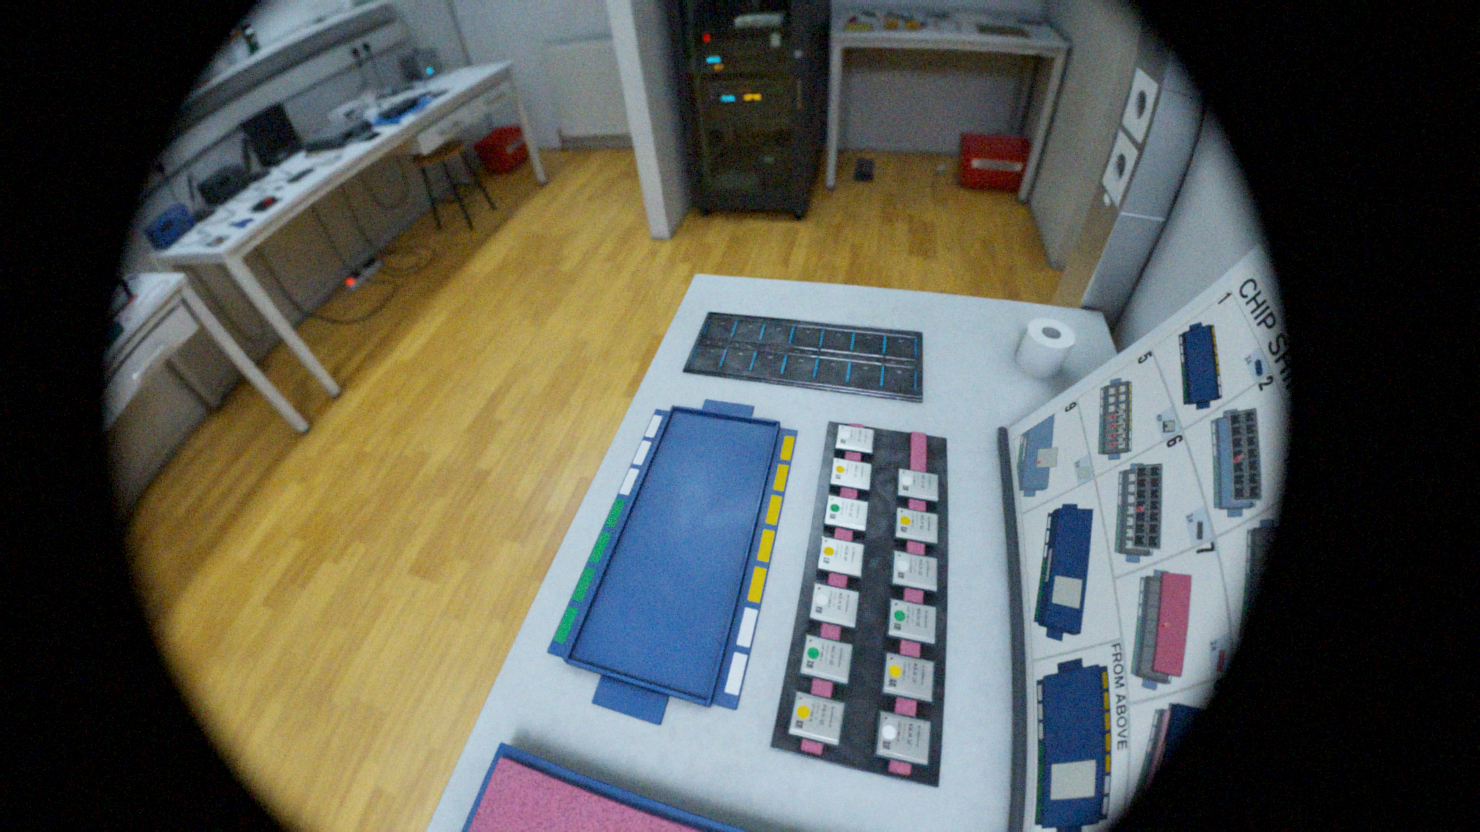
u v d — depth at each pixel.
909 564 0.493
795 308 0.804
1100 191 0.684
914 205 2.622
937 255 2.299
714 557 0.535
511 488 1.686
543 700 0.460
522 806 0.369
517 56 3.292
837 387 0.673
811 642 0.456
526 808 0.367
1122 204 0.614
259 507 1.745
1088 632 0.376
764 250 2.478
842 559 0.506
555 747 0.431
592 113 3.376
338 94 2.534
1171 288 0.584
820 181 2.908
